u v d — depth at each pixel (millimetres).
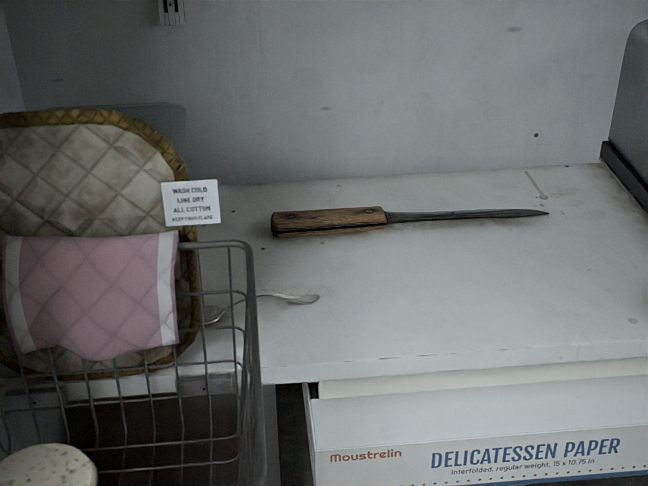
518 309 806
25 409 730
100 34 924
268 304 818
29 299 652
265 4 924
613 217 945
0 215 649
